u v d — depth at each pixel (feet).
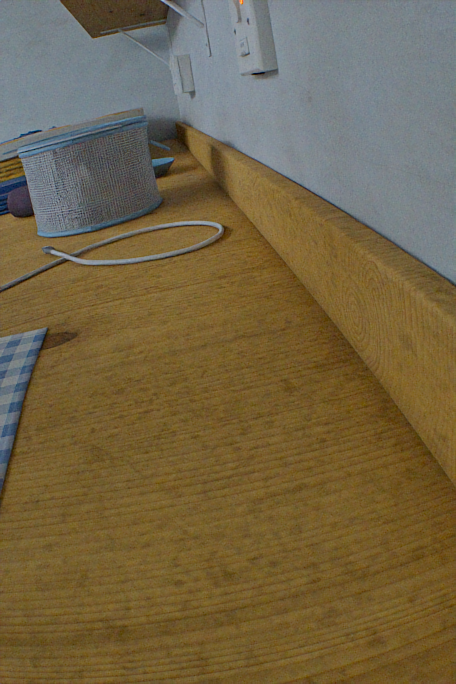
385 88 0.609
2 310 1.276
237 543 0.523
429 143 0.546
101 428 0.746
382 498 0.546
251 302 1.064
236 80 1.621
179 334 0.983
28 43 4.420
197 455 0.664
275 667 0.382
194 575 0.491
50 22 4.354
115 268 1.411
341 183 0.895
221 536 0.535
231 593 0.465
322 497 0.565
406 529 0.499
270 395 0.761
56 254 1.594
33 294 1.342
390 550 0.479
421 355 0.568
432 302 0.524
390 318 0.642
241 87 1.569
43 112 4.847
